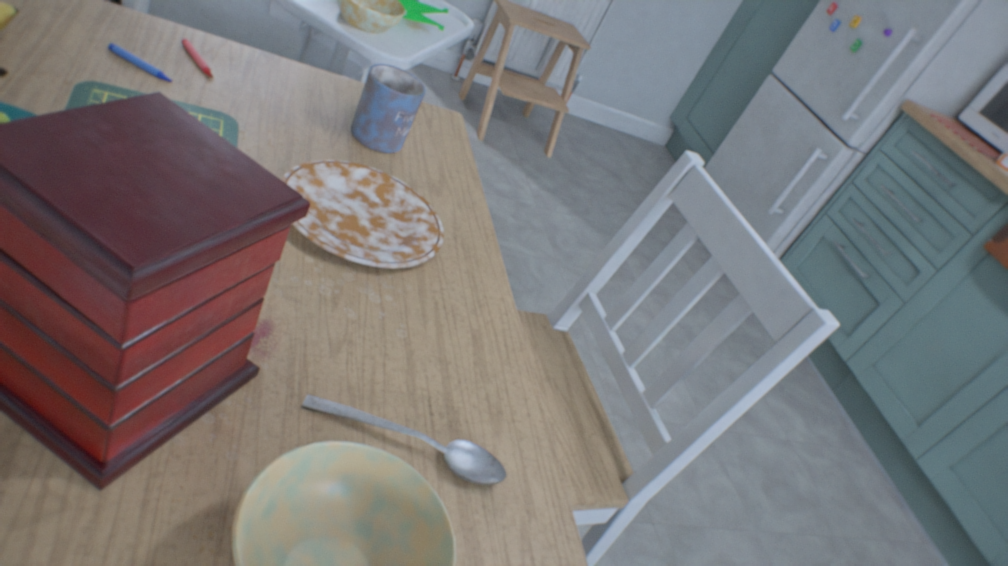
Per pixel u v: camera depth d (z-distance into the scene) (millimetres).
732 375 2363
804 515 1973
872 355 2349
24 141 423
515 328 820
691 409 2123
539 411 732
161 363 475
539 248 2456
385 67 985
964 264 2130
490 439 675
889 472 2282
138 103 499
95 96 812
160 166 458
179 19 1354
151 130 483
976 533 1949
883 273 2374
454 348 750
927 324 2206
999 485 1928
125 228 405
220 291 483
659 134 3757
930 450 2110
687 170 1167
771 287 981
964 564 2022
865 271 2439
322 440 595
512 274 2264
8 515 453
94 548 459
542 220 2616
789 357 930
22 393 494
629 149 3545
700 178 1137
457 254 884
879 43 2474
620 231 1255
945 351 2138
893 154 2432
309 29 1290
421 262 811
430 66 3271
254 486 466
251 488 464
